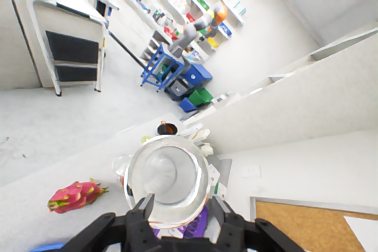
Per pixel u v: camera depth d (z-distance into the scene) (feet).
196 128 1.949
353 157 1.263
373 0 2.685
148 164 1.289
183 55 6.061
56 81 3.436
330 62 1.306
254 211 1.255
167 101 7.629
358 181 1.061
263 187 1.501
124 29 6.907
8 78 2.910
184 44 4.996
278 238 0.227
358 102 1.375
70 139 3.379
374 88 1.265
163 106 7.052
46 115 3.349
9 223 0.738
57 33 2.510
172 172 1.273
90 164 1.155
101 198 1.066
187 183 0.974
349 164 1.222
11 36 2.255
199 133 2.192
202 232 1.235
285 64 5.872
